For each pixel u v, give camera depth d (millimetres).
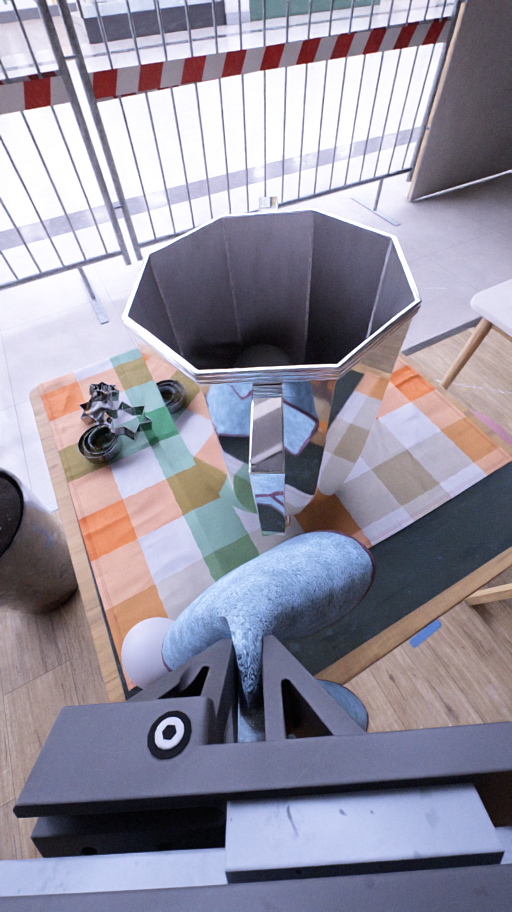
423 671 977
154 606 397
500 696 939
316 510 453
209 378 204
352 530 437
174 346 343
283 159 1907
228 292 362
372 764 57
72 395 577
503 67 2066
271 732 86
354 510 452
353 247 295
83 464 504
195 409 253
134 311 252
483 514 444
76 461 507
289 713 105
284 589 135
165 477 487
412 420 526
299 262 339
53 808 57
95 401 557
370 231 275
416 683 962
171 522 451
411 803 54
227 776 58
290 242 324
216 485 381
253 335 411
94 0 1219
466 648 1003
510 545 422
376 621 383
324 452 276
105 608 398
